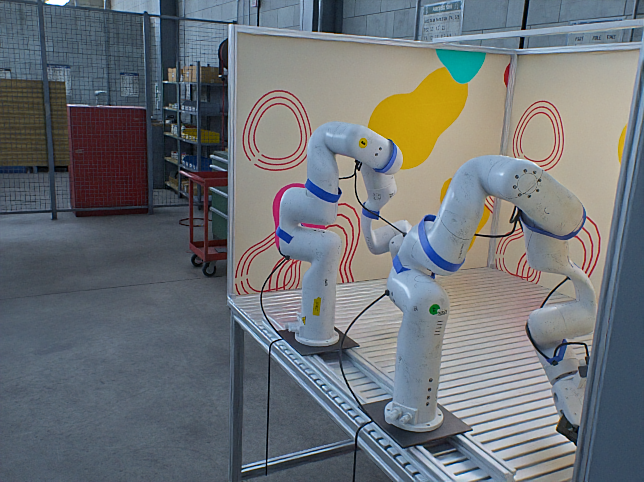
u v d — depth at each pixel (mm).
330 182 1613
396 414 1299
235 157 2062
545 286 2456
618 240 776
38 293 4804
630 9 3125
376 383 1577
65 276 5241
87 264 5605
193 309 4600
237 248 2162
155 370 3604
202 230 7102
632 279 789
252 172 2122
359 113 2257
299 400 3328
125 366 3640
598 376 817
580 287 1329
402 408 1311
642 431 876
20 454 2766
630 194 758
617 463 866
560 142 2343
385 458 1308
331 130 1611
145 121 7616
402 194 2427
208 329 4237
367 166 1675
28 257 5743
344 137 1552
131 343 3961
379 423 1323
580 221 1207
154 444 2874
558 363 1348
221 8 8230
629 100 2083
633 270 785
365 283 2411
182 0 9724
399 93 2314
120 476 2636
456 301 2245
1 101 6858
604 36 3255
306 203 1637
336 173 1620
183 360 3748
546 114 2393
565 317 1324
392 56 2264
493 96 2517
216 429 3017
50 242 6295
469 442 1280
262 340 1934
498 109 2545
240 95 2041
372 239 1770
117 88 11654
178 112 8707
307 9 5474
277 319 1989
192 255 5660
